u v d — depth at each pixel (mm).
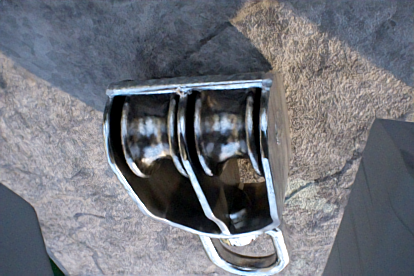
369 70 139
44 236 238
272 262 186
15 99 173
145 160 145
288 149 159
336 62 139
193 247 220
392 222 105
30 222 78
